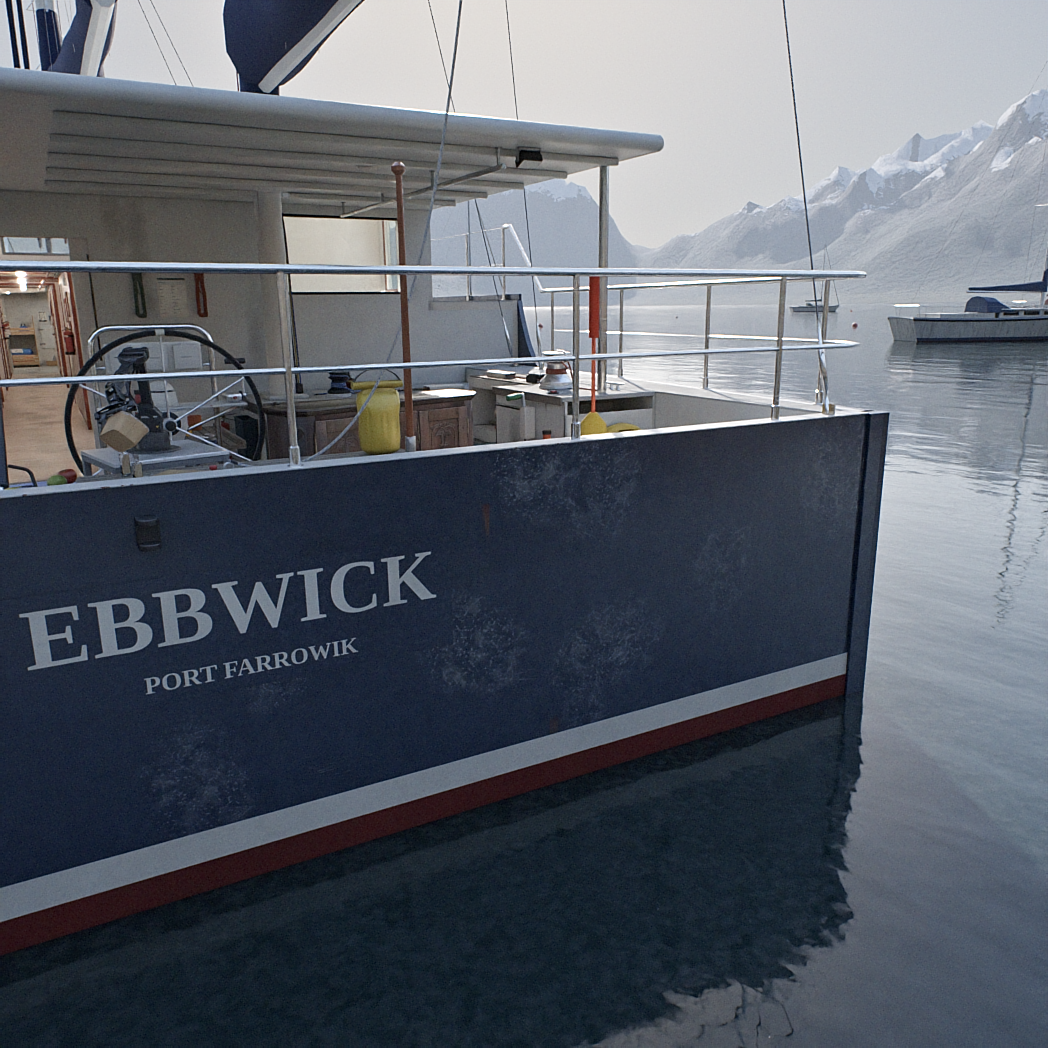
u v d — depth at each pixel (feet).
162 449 12.195
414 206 23.746
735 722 14.095
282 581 9.938
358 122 12.995
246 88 19.825
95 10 22.854
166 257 21.632
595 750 12.772
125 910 9.875
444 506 10.744
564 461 11.453
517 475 11.153
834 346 13.564
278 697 10.227
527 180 19.109
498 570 11.319
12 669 8.780
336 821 10.941
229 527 9.533
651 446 12.094
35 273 43.112
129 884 9.833
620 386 19.334
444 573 10.929
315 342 23.843
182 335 13.921
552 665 12.072
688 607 13.074
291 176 18.153
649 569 12.549
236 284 22.550
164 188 19.313
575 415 11.536
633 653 12.742
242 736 10.115
